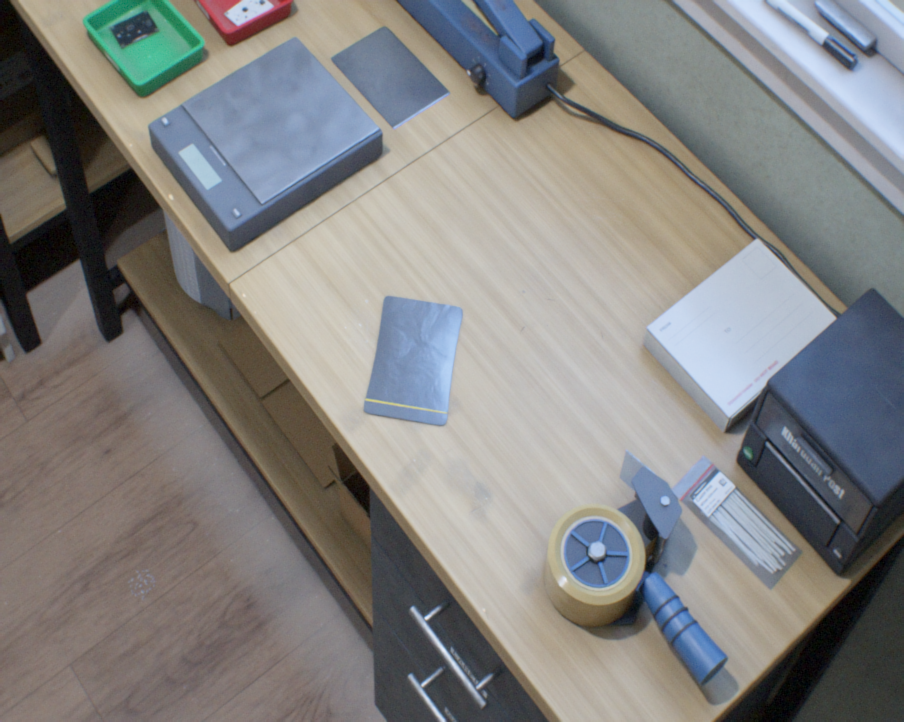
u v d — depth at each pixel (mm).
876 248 1506
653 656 1334
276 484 2226
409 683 1825
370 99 1725
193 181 1591
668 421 1481
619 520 1351
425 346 1521
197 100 1655
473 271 1583
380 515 1569
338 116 1646
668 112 1726
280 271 1575
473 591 1367
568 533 1345
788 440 1352
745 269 1559
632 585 1314
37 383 2554
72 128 2173
